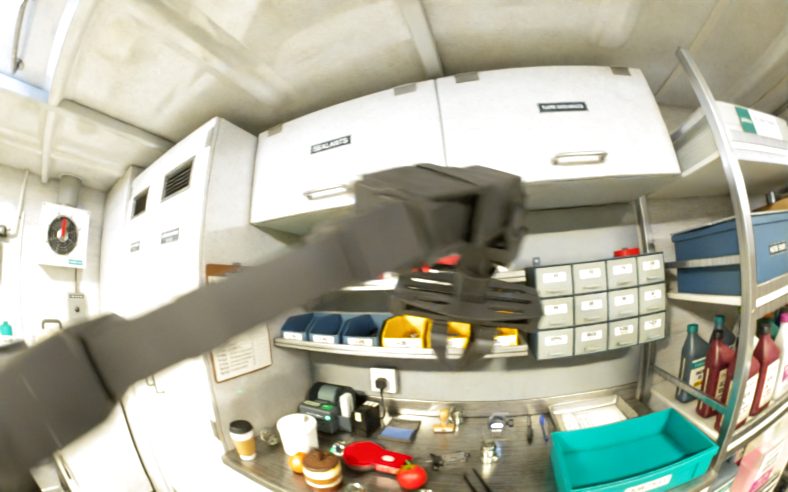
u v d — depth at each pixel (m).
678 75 0.445
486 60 0.613
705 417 0.270
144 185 0.765
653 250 0.605
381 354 0.650
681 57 0.274
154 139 0.710
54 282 0.628
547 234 0.746
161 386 0.609
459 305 0.237
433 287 0.260
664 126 0.409
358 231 0.097
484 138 0.553
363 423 0.673
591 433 0.434
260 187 0.743
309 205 0.673
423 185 0.142
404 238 0.111
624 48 0.444
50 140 0.365
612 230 0.677
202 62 0.479
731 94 0.370
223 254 0.640
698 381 0.369
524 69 0.536
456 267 0.230
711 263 0.327
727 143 0.230
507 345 0.575
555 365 0.690
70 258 0.686
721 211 0.519
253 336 0.691
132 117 0.566
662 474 0.198
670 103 0.600
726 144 0.232
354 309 0.912
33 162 0.405
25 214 0.431
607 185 0.517
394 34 0.526
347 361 0.899
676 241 0.500
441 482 0.446
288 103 0.747
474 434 0.641
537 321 0.227
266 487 0.409
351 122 0.665
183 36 0.354
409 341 0.648
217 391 0.537
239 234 0.703
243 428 0.494
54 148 0.441
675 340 0.559
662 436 0.336
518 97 0.536
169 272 0.607
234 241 0.683
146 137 0.672
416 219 0.119
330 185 0.618
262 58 0.538
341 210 0.677
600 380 0.631
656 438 0.342
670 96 0.564
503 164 0.534
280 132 0.746
